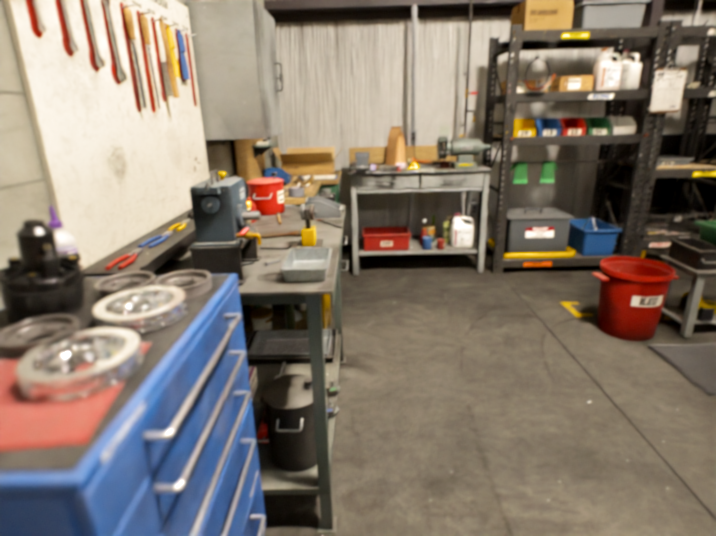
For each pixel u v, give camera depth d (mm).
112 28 1404
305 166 3961
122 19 1490
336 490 1701
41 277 858
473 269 4032
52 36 1145
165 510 698
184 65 1973
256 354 2229
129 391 646
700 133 4088
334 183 3687
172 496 724
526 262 3865
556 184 4529
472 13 4045
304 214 1558
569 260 3855
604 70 3411
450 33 4108
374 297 3481
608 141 3538
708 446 1864
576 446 1887
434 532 1519
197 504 830
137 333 812
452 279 3808
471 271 3985
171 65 1754
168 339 796
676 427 1980
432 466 1804
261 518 1197
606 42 3829
